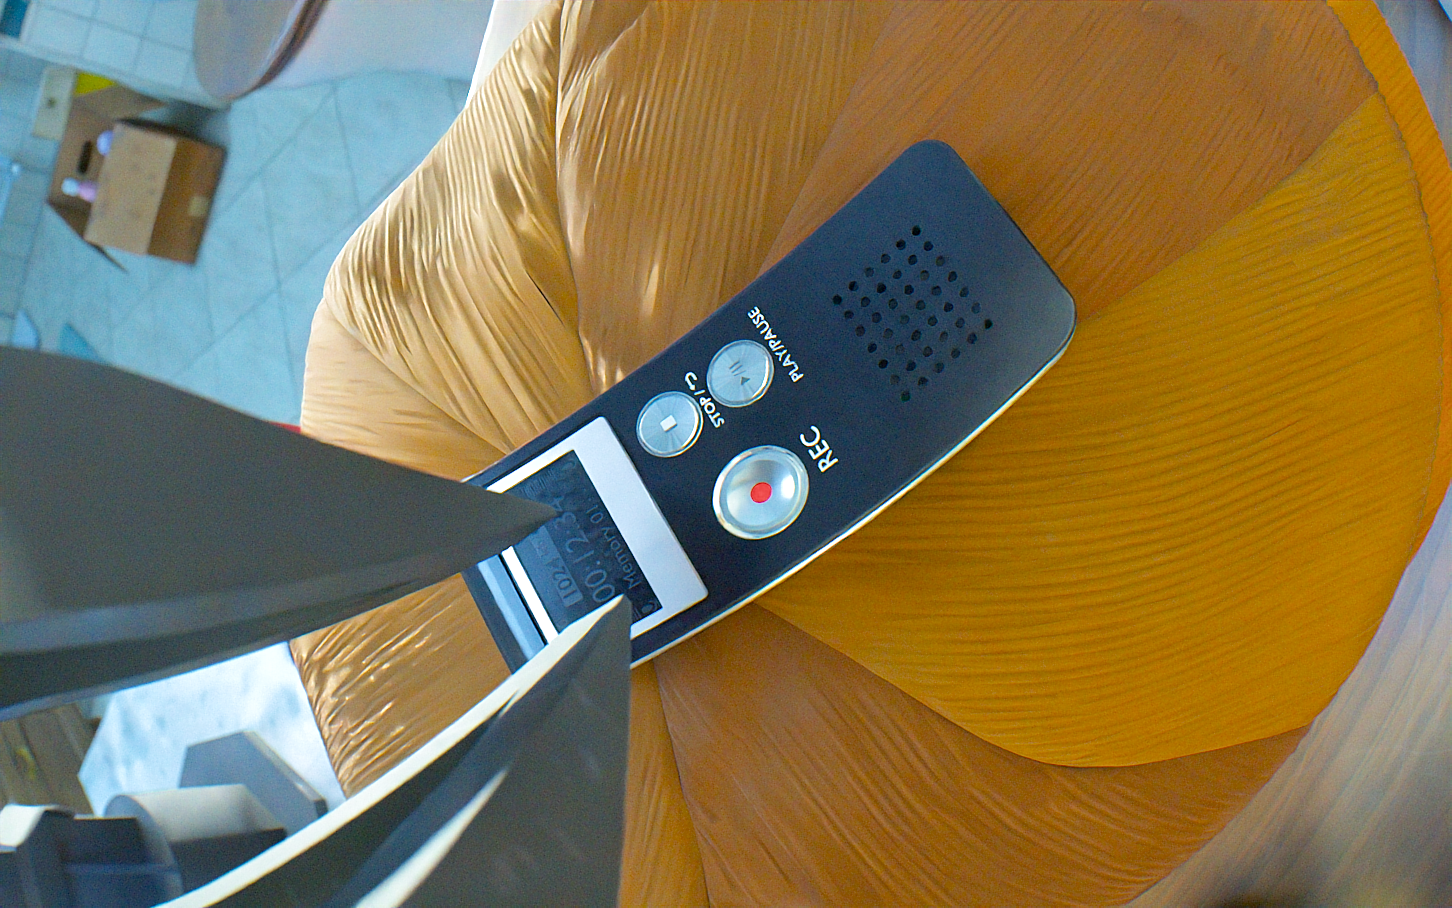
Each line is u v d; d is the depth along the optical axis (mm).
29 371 56
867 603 98
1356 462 56
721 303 139
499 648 114
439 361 178
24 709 65
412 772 68
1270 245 85
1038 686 75
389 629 156
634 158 166
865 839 77
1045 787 65
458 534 79
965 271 104
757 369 115
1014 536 90
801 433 107
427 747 76
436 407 175
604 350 149
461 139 230
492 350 168
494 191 191
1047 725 70
